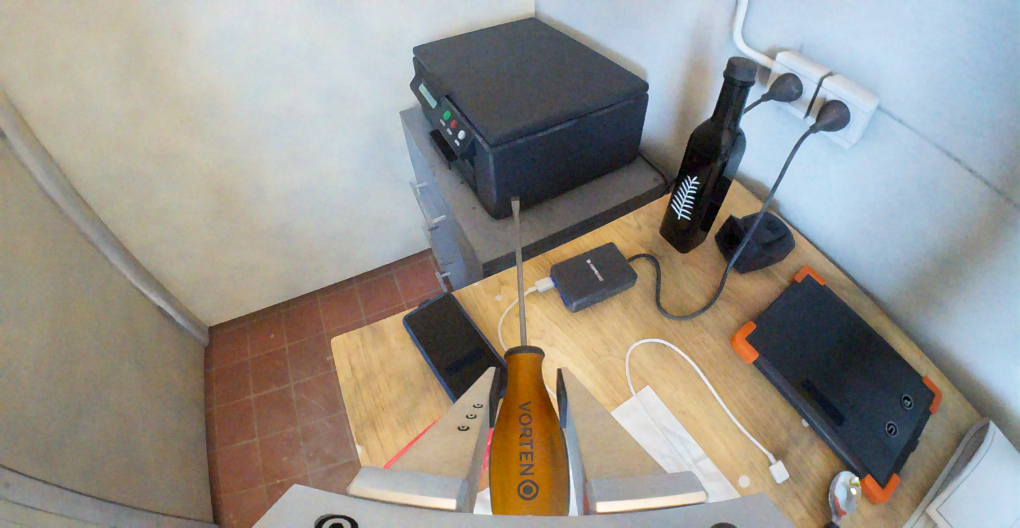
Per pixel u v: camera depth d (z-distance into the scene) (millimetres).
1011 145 209
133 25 672
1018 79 188
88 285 740
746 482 290
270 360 1188
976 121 243
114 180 835
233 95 880
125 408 690
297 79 934
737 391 366
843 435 284
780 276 468
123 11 644
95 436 551
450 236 922
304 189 1135
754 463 302
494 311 489
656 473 79
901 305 369
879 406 292
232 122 918
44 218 647
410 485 76
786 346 379
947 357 299
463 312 480
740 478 295
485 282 524
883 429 271
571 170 736
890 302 386
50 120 667
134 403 730
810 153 476
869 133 379
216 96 861
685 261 512
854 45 364
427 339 454
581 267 495
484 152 642
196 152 914
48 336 547
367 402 406
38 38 563
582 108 652
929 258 324
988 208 243
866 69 359
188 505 710
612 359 423
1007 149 214
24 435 379
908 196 343
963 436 230
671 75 706
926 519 188
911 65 302
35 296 549
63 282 652
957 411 255
